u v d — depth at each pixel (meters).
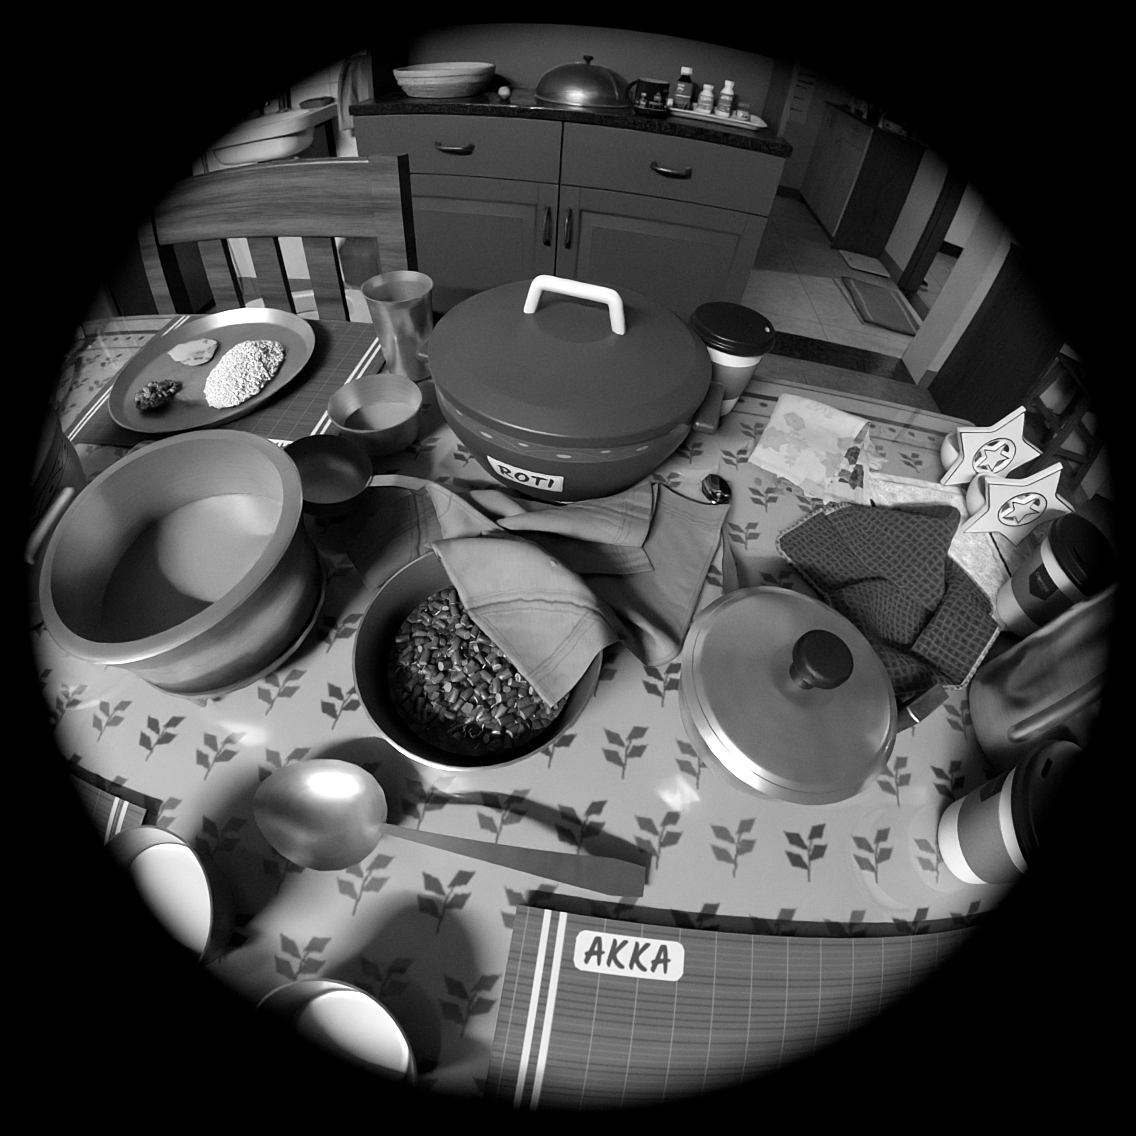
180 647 0.229
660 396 0.361
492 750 0.280
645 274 1.482
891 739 0.256
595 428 0.343
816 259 2.873
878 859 0.286
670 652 0.345
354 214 0.533
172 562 0.312
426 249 1.490
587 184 1.287
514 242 1.448
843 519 0.421
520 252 1.472
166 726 0.299
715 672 0.268
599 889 0.260
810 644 0.244
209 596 0.300
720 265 1.426
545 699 0.296
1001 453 0.449
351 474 0.431
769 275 2.613
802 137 3.313
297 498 0.285
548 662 0.308
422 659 0.303
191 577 0.307
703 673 0.268
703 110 1.278
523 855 0.257
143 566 0.308
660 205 1.309
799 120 3.210
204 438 0.310
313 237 0.559
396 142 1.230
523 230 1.416
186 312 0.648
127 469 0.294
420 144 1.233
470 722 0.288
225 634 0.251
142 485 0.309
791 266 2.741
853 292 2.580
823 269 2.781
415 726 0.285
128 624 0.282
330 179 0.503
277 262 0.584
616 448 0.361
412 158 1.266
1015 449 0.442
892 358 2.187
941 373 1.964
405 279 0.487
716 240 1.369
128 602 0.291
